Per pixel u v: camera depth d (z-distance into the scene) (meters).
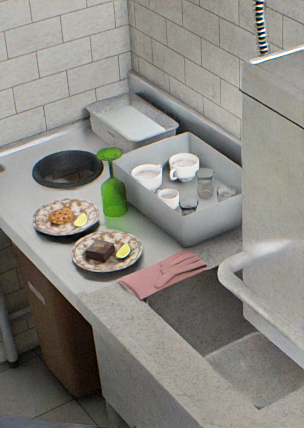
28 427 2.523
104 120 3.050
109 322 2.410
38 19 2.904
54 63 3.034
